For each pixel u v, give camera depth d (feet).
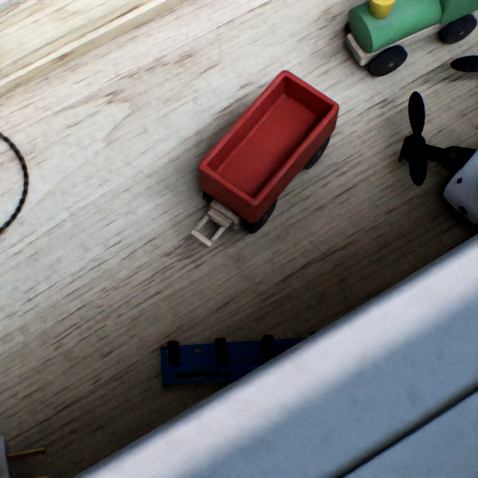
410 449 0.968
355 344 1.016
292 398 0.997
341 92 2.171
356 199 2.089
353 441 0.983
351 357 1.012
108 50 2.196
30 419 1.926
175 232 2.058
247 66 2.188
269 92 2.004
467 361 1.012
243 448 0.980
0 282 2.017
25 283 2.017
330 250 2.051
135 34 2.211
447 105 2.166
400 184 2.102
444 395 1.001
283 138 2.038
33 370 1.958
